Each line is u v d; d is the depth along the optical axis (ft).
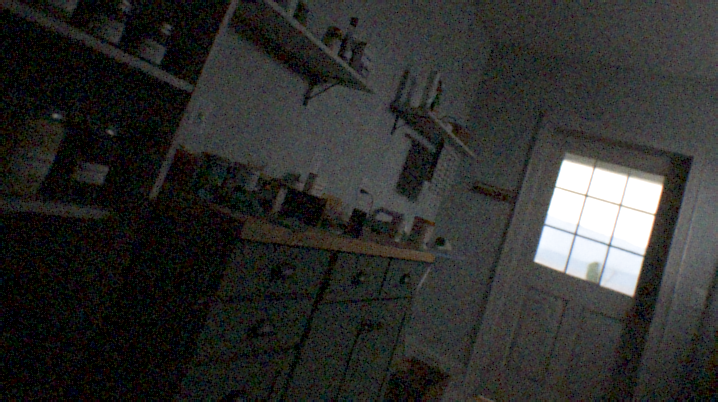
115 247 3.565
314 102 6.905
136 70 3.399
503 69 12.854
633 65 11.455
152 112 3.805
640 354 10.174
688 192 10.403
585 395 10.463
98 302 3.481
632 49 10.724
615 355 10.477
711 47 9.546
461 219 12.194
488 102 12.765
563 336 10.924
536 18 10.853
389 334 6.603
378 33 7.969
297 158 6.870
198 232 3.554
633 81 11.494
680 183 10.841
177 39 3.924
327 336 5.072
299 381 4.735
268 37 5.769
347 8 7.071
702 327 9.710
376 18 7.811
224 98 5.464
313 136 7.074
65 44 3.348
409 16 8.755
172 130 3.664
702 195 10.316
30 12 2.680
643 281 10.607
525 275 11.580
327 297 4.830
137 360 3.453
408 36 8.899
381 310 6.100
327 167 7.585
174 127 3.664
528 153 11.991
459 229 12.145
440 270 12.055
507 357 11.297
